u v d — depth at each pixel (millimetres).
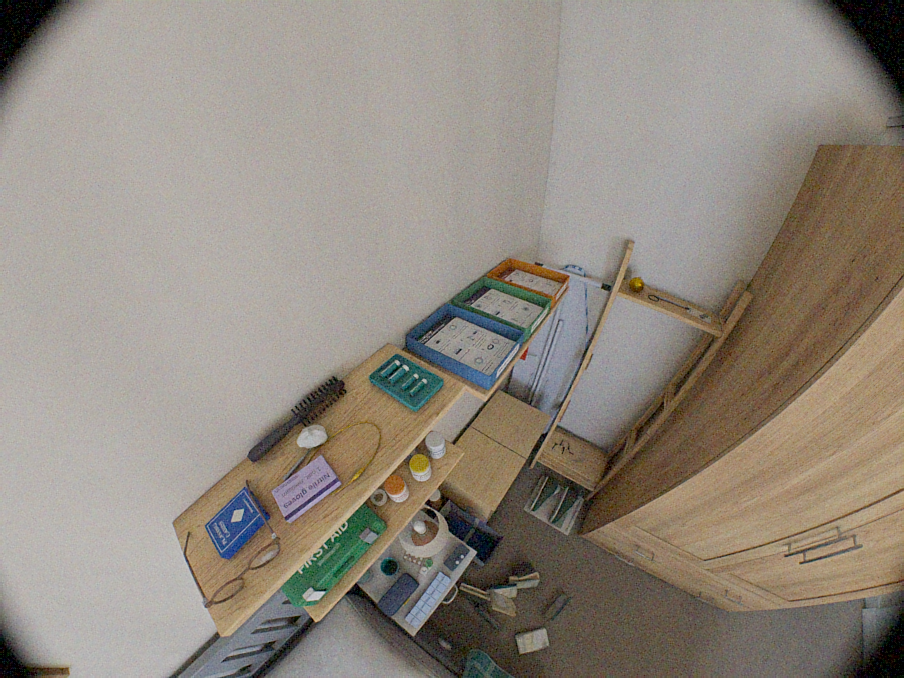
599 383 1393
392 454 408
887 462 204
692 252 759
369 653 619
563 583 1194
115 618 212
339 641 632
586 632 983
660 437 1008
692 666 712
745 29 269
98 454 197
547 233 1100
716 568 729
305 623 721
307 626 746
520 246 1001
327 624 680
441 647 877
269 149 251
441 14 297
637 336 1098
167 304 233
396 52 293
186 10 103
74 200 119
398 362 534
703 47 369
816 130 298
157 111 142
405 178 441
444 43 337
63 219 117
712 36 335
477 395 562
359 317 506
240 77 181
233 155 223
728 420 562
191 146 184
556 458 1606
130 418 227
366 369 547
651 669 767
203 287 262
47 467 143
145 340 223
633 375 1221
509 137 629
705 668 680
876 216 174
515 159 703
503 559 1331
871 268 192
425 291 641
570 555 1303
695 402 818
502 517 1515
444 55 353
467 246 703
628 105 611
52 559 139
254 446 387
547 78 633
